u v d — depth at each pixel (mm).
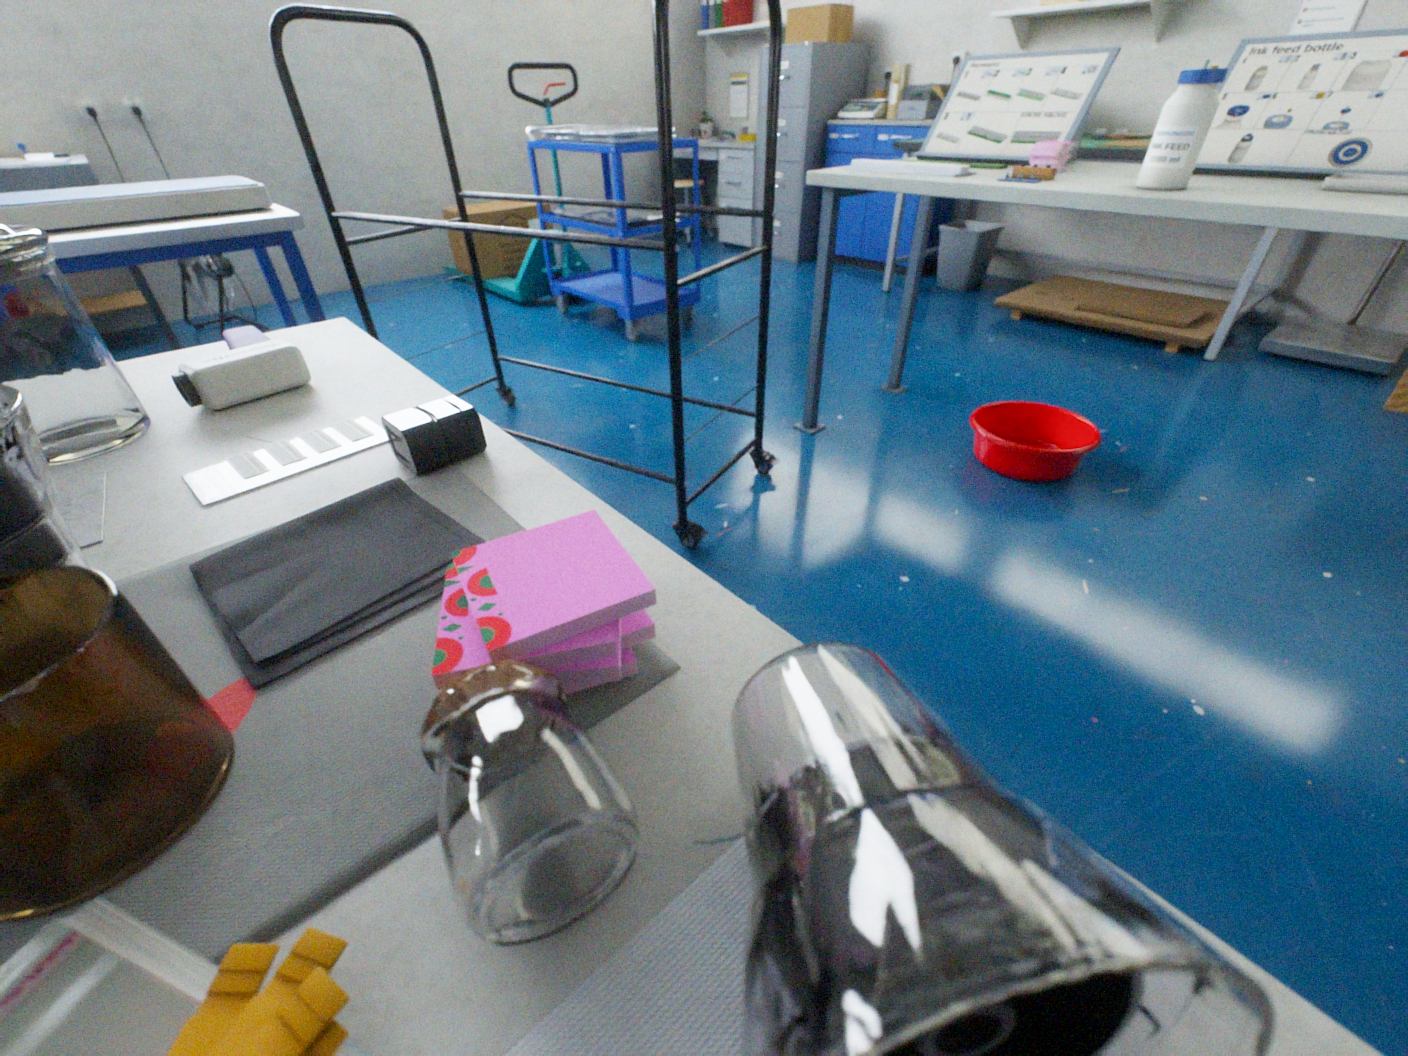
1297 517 1776
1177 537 1711
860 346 3060
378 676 297
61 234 1551
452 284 4311
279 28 1540
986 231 3607
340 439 507
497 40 4187
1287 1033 178
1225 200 1183
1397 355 2578
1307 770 1125
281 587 347
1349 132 1358
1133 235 3502
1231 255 3223
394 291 4187
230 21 3341
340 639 315
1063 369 2748
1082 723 1219
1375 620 1432
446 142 2008
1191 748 1168
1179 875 981
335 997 174
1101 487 1934
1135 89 3245
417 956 199
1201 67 3029
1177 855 1007
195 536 400
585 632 266
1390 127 1317
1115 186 1383
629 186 5289
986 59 1903
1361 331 2833
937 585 1569
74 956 192
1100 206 1312
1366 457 2048
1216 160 1505
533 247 3674
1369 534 1702
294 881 219
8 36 2898
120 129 3254
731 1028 182
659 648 308
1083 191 1329
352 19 1674
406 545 377
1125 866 994
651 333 3307
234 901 214
